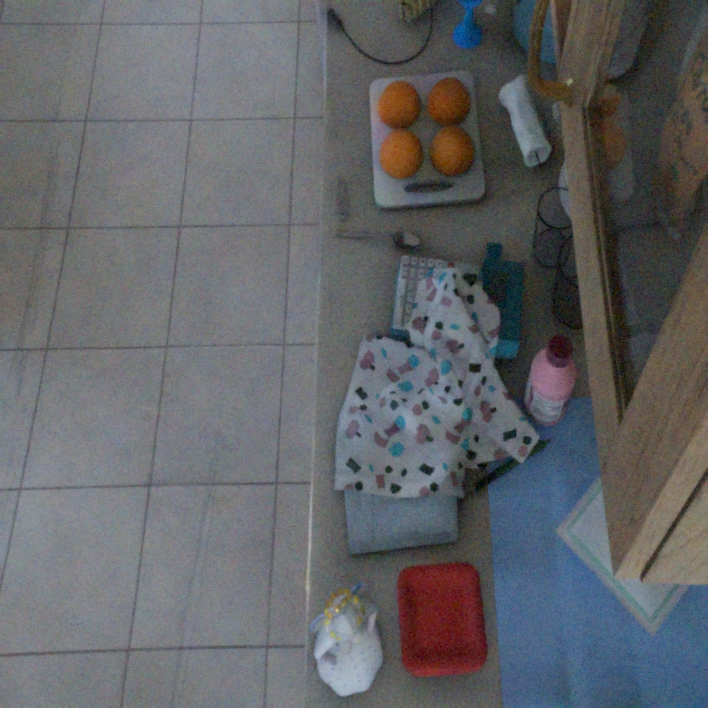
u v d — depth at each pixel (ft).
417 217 4.480
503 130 4.679
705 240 1.491
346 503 3.829
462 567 3.528
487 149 4.634
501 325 4.019
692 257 1.554
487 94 4.787
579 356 4.103
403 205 4.488
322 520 3.838
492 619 3.628
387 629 3.633
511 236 4.400
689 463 1.642
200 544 6.985
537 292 4.258
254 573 6.864
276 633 6.666
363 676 3.449
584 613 3.613
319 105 8.804
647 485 1.843
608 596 3.641
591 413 3.976
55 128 8.838
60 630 6.778
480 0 4.689
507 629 3.607
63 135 8.797
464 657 3.386
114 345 7.781
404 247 4.386
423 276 4.171
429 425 3.902
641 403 1.875
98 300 7.983
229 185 8.449
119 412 7.506
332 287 4.333
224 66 9.079
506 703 3.474
